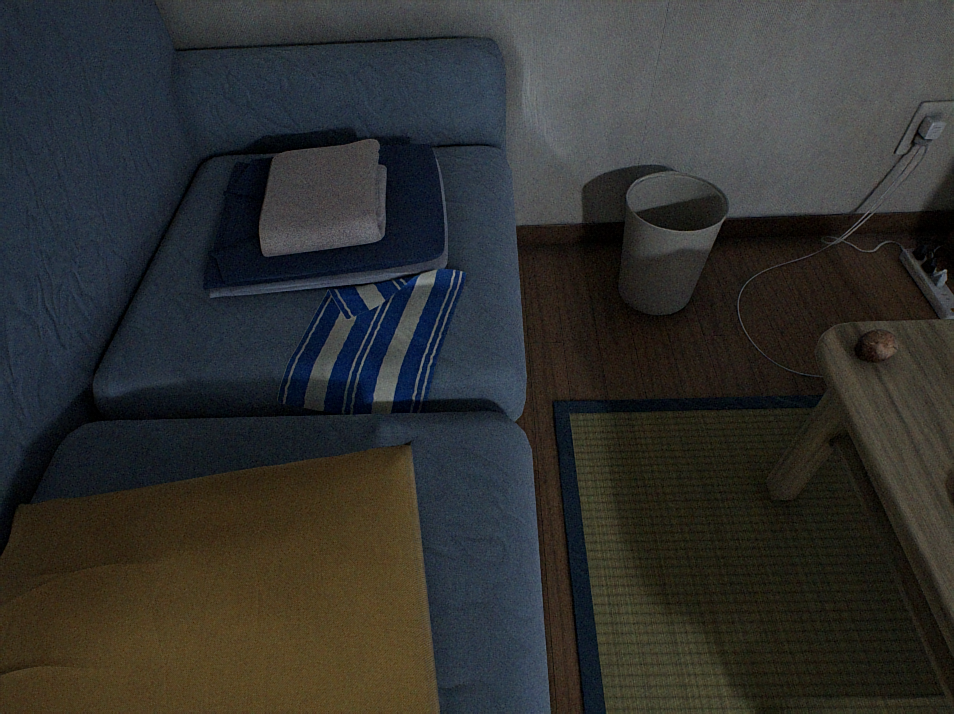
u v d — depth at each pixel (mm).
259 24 1125
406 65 1032
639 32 1136
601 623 939
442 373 760
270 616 455
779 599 950
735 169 1363
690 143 1313
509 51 1163
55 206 759
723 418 1167
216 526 515
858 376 776
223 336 808
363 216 830
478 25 1127
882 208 1445
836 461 1099
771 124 1279
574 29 1132
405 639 476
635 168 1360
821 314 1333
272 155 1094
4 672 454
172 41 1148
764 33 1138
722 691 873
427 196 923
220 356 786
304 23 1124
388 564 508
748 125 1281
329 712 427
